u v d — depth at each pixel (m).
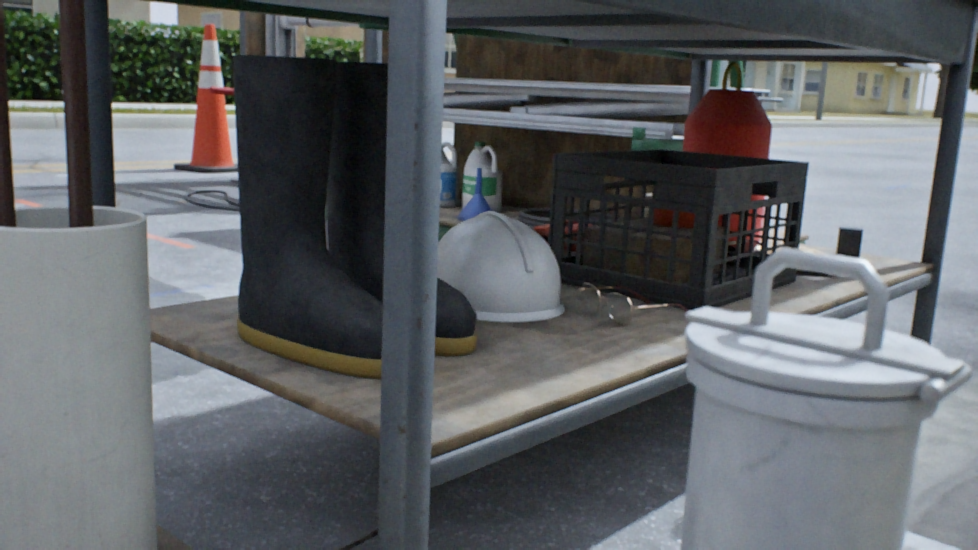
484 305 1.412
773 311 1.562
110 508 0.941
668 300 1.568
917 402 0.422
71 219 0.901
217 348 1.202
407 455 0.880
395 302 0.859
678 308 1.552
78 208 0.899
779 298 1.667
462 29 1.791
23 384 0.884
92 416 0.911
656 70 3.415
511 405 1.038
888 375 0.419
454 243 1.468
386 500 0.904
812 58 2.222
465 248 1.442
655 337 1.358
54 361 0.884
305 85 1.132
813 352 0.452
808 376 0.412
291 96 1.130
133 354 0.941
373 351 1.101
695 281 1.530
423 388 0.881
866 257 2.162
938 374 0.420
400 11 0.808
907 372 0.425
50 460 0.901
